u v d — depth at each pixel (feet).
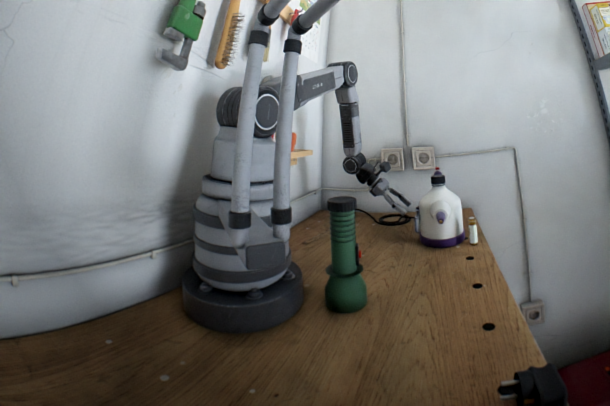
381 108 3.264
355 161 2.218
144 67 1.001
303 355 0.519
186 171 1.110
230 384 0.287
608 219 2.270
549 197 2.533
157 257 0.711
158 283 0.637
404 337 0.677
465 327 0.717
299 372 0.428
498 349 0.554
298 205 2.209
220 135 1.160
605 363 1.042
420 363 0.523
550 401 0.243
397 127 3.132
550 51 3.438
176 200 0.974
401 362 0.530
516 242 2.319
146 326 0.374
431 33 3.728
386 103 3.292
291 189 2.168
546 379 0.321
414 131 3.093
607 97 3.026
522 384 0.323
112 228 0.568
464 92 3.285
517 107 3.123
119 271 0.491
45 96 0.477
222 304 0.605
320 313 0.812
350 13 3.988
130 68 0.916
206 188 0.936
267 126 1.271
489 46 3.561
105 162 0.664
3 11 0.349
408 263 1.386
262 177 1.099
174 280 0.729
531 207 2.505
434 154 2.937
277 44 2.424
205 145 1.313
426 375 0.461
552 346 1.549
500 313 0.779
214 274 0.696
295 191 2.227
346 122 2.359
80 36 0.676
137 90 0.934
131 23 0.955
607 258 2.024
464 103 3.216
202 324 0.522
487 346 0.581
